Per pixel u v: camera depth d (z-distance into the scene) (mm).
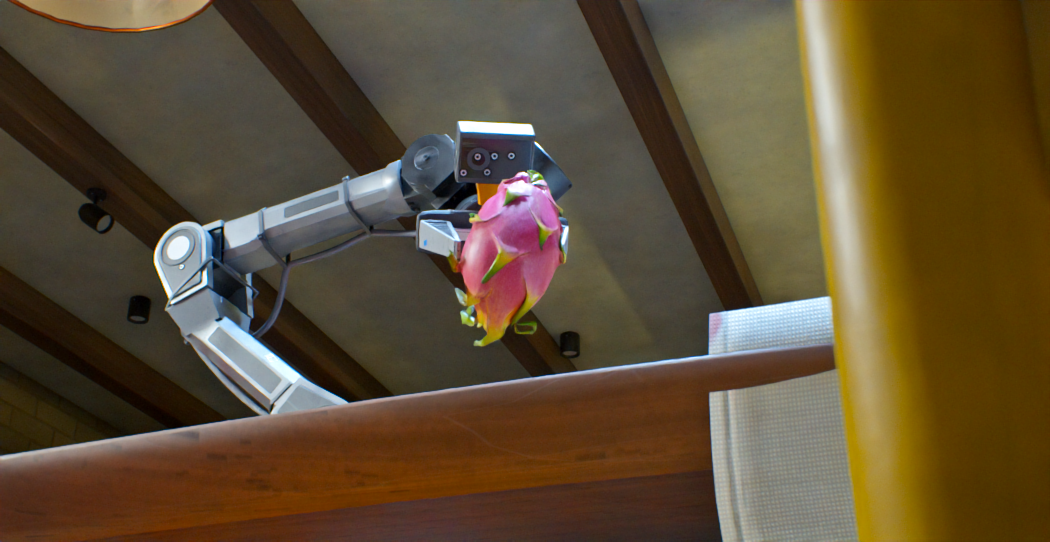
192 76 4094
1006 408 178
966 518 175
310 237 1327
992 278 185
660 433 677
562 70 4042
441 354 5924
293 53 3721
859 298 195
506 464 701
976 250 187
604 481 692
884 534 184
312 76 3817
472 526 765
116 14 1969
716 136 4352
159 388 6116
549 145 4410
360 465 731
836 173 205
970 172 191
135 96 4192
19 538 810
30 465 814
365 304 5485
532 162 1144
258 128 4342
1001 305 183
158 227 4621
